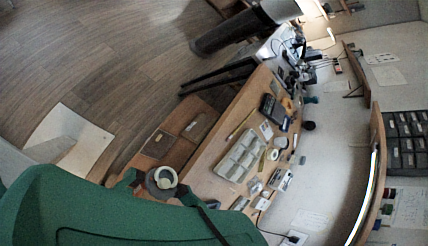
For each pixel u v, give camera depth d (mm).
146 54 895
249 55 614
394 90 502
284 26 922
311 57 994
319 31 1505
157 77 957
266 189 466
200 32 1254
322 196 411
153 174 110
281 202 492
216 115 1103
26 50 293
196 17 1225
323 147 606
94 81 654
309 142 682
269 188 482
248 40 1780
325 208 356
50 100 456
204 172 292
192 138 820
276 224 399
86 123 602
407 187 197
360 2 798
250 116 411
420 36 440
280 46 736
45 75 423
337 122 658
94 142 619
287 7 556
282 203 484
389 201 210
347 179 405
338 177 439
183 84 1028
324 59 1167
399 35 642
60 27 420
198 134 848
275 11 610
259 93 468
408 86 437
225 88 1420
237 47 1634
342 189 383
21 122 310
